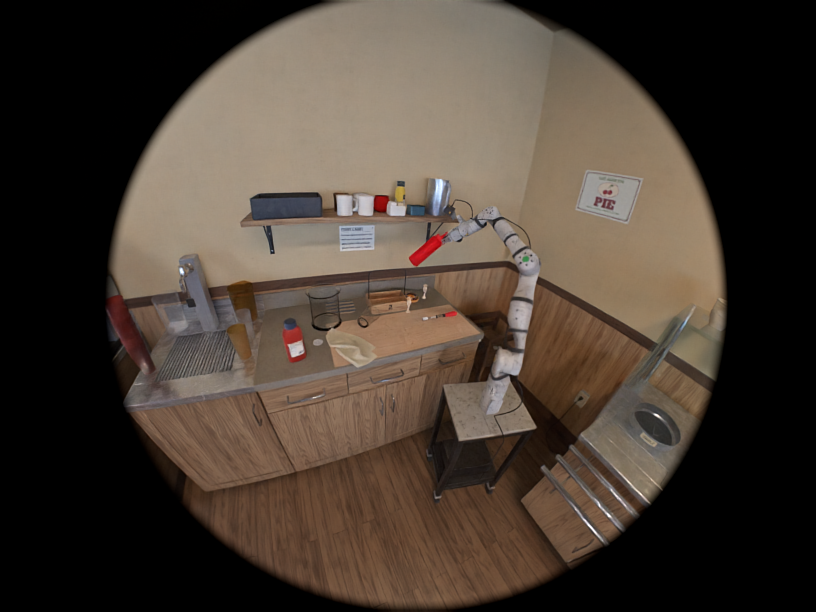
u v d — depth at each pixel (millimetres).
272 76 836
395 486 1332
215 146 873
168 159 800
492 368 951
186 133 790
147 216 853
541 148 1547
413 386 1303
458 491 1330
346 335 1189
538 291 1790
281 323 1217
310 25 783
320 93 956
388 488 1317
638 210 1074
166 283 1020
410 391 1314
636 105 936
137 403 653
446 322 1387
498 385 937
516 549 1032
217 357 977
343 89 987
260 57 774
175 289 1055
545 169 1557
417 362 1218
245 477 1096
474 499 1289
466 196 1565
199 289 976
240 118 866
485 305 2193
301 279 1350
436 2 904
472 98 1252
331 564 921
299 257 1294
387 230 1447
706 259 815
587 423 1483
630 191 1089
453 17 973
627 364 1225
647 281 1089
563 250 1548
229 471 1025
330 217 1035
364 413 1238
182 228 957
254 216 895
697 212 818
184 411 768
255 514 1055
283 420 1012
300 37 795
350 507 1192
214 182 940
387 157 1239
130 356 910
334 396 1082
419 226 1526
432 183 1265
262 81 829
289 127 976
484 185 1582
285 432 1053
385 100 1088
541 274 1744
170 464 1010
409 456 1516
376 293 1501
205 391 777
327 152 1103
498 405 1000
